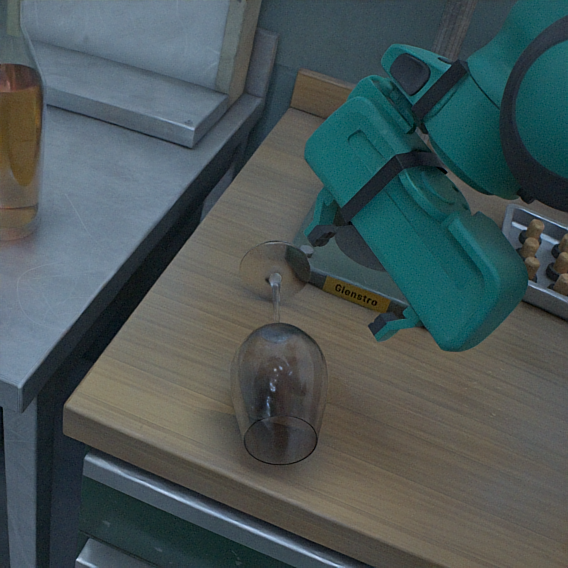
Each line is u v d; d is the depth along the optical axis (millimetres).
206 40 985
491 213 954
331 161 556
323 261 790
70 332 720
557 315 813
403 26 970
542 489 639
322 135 557
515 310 814
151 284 1485
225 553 734
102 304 776
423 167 517
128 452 652
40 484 852
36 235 803
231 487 624
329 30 1020
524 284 488
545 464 660
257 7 981
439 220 494
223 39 970
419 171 510
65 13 1041
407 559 590
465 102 437
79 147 937
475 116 433
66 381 1597
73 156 921
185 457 625
